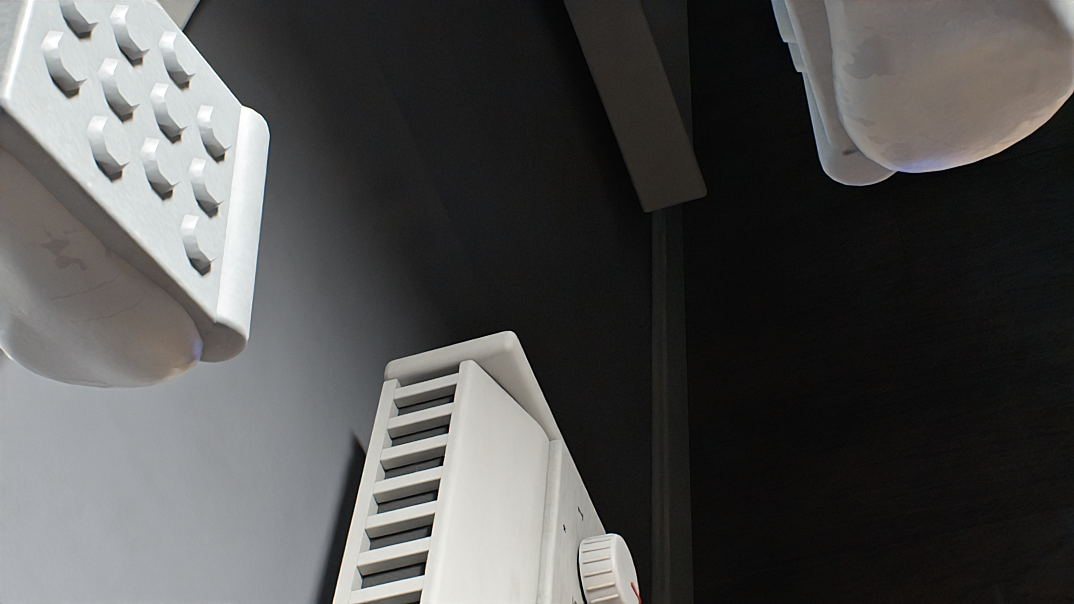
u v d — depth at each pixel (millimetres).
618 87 1498
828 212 1854
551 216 1315
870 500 1441
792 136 2028
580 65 1621
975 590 1311
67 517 518
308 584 681
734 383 1654
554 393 1174
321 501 717
